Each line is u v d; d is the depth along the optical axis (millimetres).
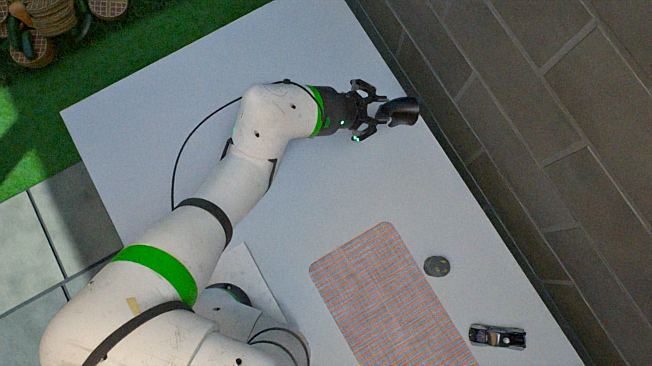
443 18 1053
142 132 1197
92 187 1963
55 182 1969
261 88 751
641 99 650
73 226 1929
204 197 694
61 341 457
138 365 450
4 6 1945
